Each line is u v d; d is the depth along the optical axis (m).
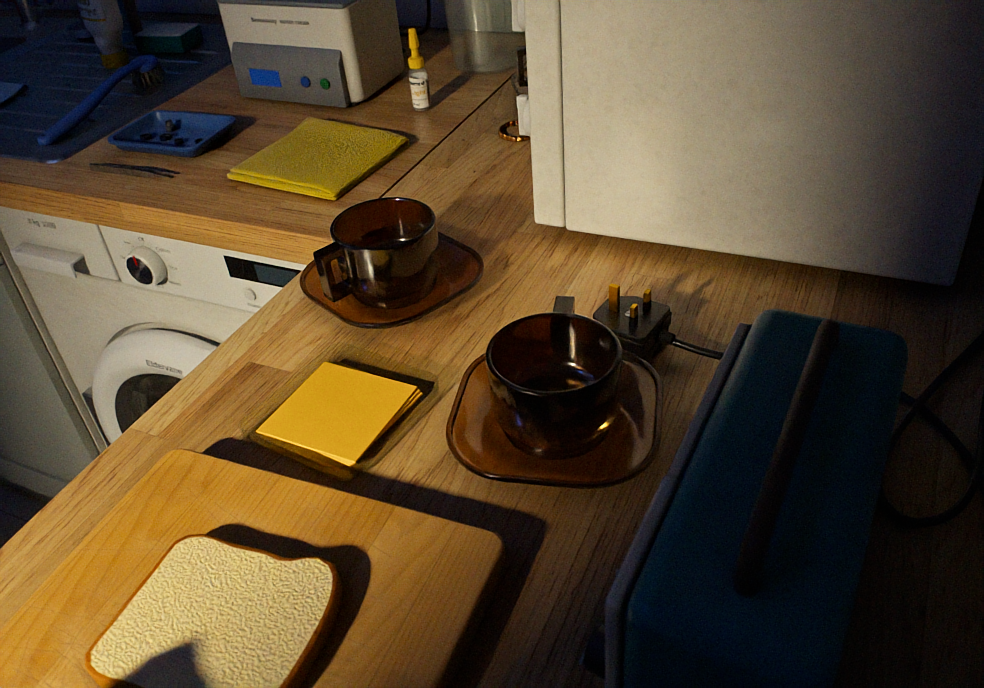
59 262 1.138
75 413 1.410
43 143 1.089
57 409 1.402
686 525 0.361
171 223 0.926
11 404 1.488
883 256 0.677
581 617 0.476
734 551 0.348
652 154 0.707
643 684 0.354
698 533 0.357
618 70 0.677
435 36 1.309
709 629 0.323
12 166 1.050
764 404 0.416
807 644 0.312
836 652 0.314
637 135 0.703
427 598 0.468
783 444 0.363
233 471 0.559
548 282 0.746
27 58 1.429
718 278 0.729
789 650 0.312
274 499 0.536
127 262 1.081
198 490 0.548
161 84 1.250
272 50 1.102
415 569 0.484
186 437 0.623
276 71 1.110
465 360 0.668
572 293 0.730
